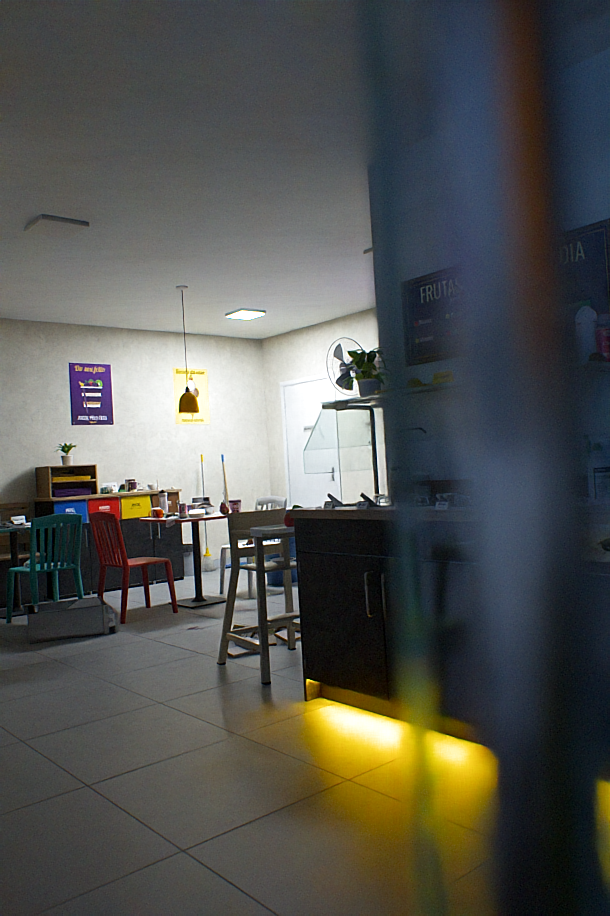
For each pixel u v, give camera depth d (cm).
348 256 578.8
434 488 375.0
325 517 332.2
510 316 11.6
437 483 373.4
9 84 301.5
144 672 419.3
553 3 11.9
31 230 466.8
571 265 11.8
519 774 11.6
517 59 11.6
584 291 311.0
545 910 11.4
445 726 297.5
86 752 301.1
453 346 12.5
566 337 11.7
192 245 527.6
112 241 508.3
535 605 11.5
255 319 798.5
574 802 11.4
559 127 11.8
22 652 487.3
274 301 718.5
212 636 501.5
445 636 284.9
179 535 778.2
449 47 12.2
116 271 582.3
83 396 768.5
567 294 11.7
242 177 411.0
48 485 705.9
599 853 11.5
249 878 200.8
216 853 215.0
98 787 266.1
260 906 187.6
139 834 229.2
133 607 632.1
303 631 349.7
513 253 11.6
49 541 574.6
